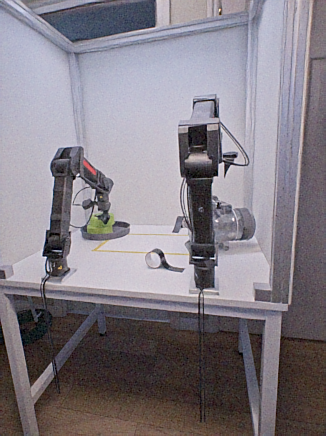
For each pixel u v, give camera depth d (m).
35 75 1.085
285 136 0.545
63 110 1.285
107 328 1.724
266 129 0.897
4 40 0.925
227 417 1.097
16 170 0.982
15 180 0.977
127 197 1.448
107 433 1.055
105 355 1.483
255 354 1.436
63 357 1.205
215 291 0.675
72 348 1.281
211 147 0.523
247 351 1.181
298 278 1.459
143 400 1.193
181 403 1.170
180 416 1.111
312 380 1.255
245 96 1.192
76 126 1.390
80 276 0.833
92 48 1.282
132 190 1.432
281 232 0.591
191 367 1.369
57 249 0.818
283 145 0.550
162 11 1.305
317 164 1.311
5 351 1.555
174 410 1.139
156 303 0.724
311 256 1.415
